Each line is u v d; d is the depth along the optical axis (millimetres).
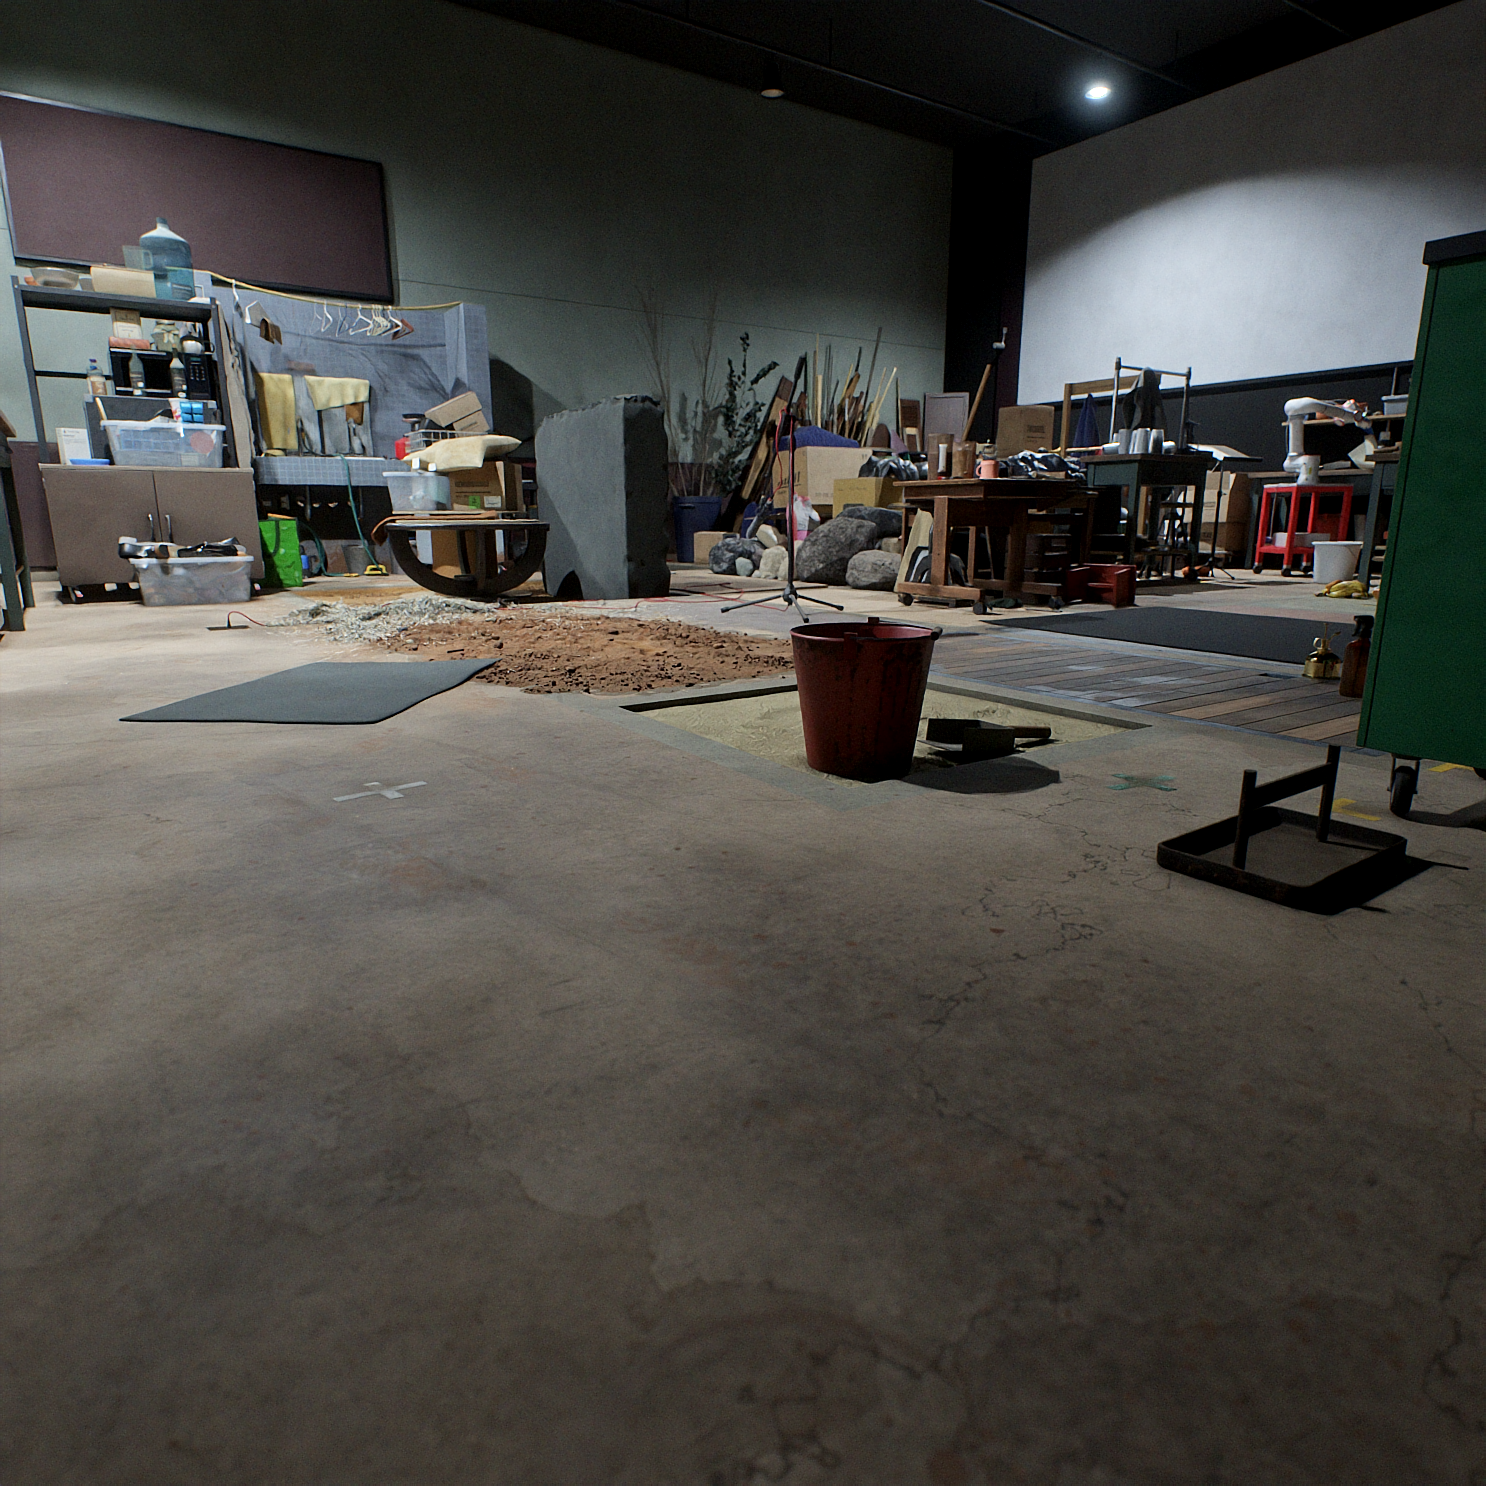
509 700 2502
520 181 8305
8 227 6504
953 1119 769
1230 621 4239
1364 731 1540
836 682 1789
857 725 1807
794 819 1525
